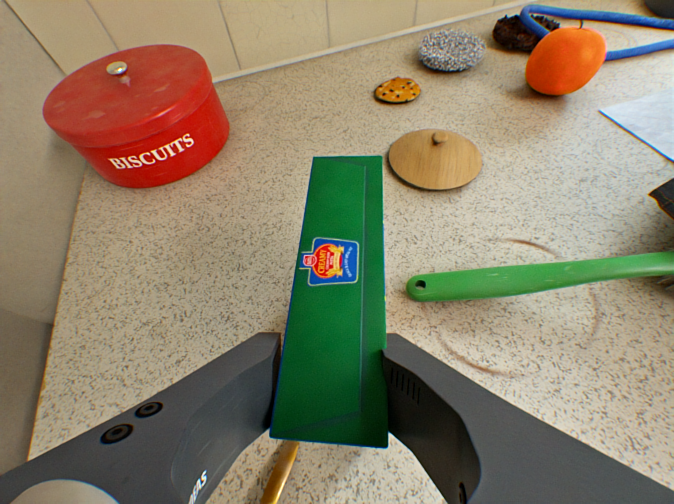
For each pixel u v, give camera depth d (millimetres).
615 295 233
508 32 426
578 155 315
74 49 381
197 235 301
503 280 225
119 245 302
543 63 337
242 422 86
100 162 314
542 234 268
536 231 270
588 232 265
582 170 304
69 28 364
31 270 659
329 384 96
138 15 375
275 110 406
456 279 233
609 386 201
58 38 368
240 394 85
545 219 276
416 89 389
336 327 105
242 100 426
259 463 194
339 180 144
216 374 83
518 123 350
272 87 438
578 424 191
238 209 315
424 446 81
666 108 341
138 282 277
